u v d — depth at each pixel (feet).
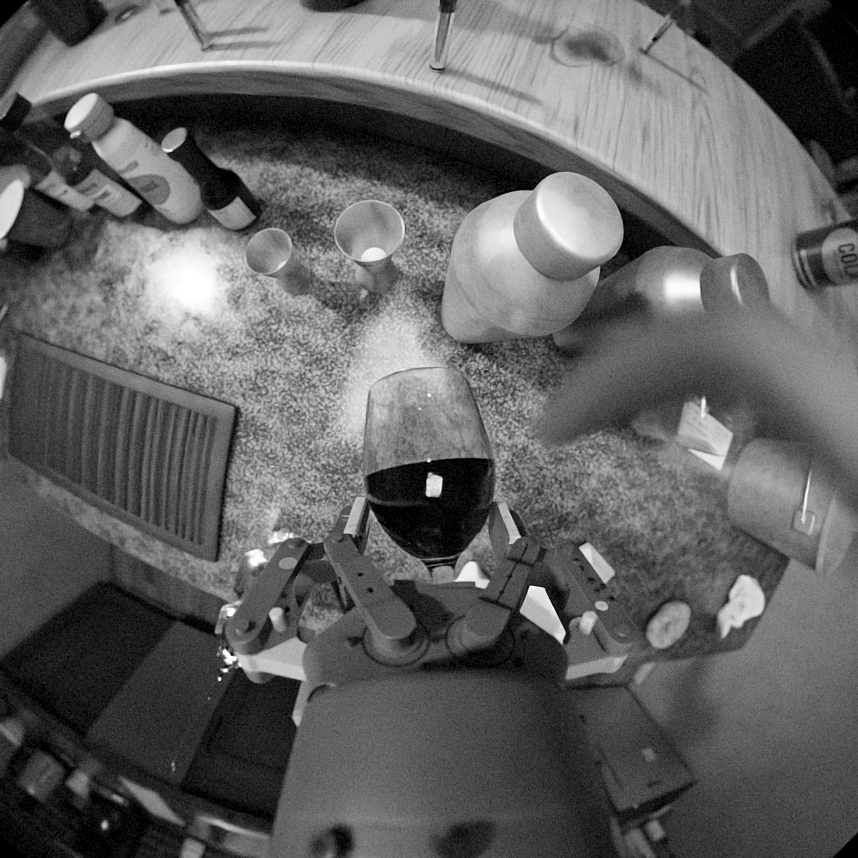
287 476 1.098
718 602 1.458
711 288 0.450
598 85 0.518
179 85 0.465
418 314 1.065
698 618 1.451
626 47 0.494
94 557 3.484
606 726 3.979
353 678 0.246
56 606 2.547
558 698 0.180
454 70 0.492
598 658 0.281
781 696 2.304
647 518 1.275
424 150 0.975
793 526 0.860
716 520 1.342
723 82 0.524
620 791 2.587
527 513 1.203
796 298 0.664
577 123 0.535
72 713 1.573
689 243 0.670
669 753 3.206
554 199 0.351
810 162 0.601
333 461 1.106
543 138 0.559
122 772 1.334
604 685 5.318
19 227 0.540
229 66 0.434
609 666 0.283
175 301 0.964
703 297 0.475
